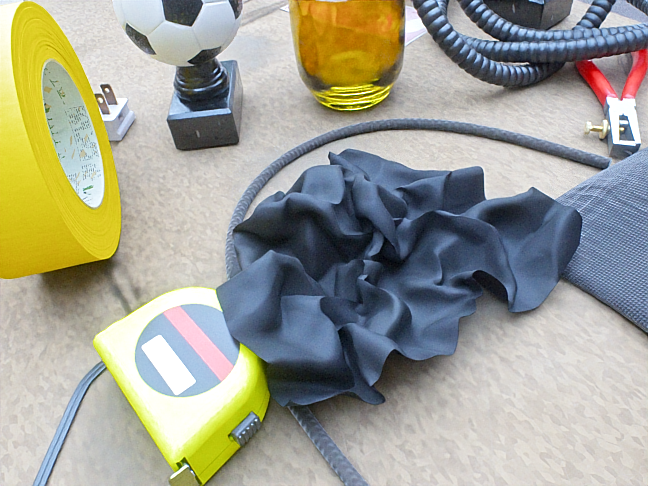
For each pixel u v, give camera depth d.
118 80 0.474
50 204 0.243
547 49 0.386
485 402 0.241
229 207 0.346
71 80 0.310
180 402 0.216
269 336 0.242
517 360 0.254
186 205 0.352
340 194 0.283
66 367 0.275
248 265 0.274
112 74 0.482
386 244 0.285
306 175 0.294
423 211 0.311
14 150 0.231
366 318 0.267
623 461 0.219
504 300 0.278
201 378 0.223
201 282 0.305
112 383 0.266
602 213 0.296
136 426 0.249
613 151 0.340
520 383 0.246
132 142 0.407
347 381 0.246
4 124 0.228
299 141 0.388
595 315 0.267
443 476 0.221
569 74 0.414
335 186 0.286
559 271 0.268
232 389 0.218
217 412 0.213
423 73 0.434
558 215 0.280
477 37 0.466
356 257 0.291
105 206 0.320
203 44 0.338
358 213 0.286
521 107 0.390
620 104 0.363
